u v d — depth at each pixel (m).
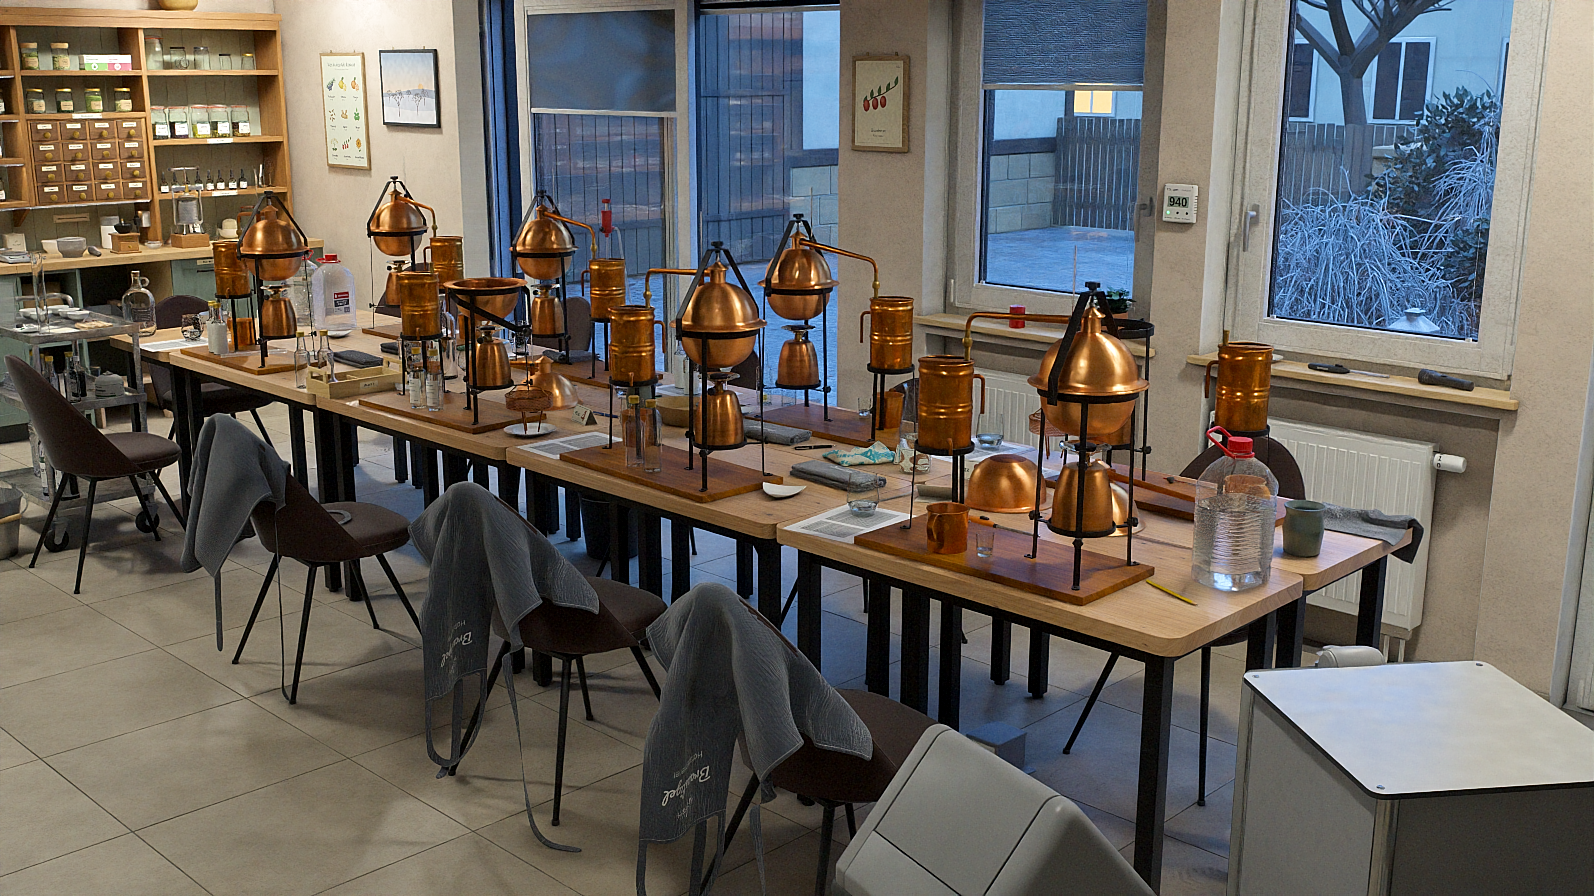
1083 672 4.911
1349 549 3.668
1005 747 4.152
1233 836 2.746
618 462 4.393
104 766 4.245
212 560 4.575
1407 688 2.520
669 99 7.039
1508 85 4.470
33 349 5.925
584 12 7.344
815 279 4.813
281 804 4.027
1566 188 4.291
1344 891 2.286
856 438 4.679
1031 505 3.997
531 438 4.764
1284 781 2.473
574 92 7.503
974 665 4.968
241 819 3.947
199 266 8.407
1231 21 4.971
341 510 4.950
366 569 5.917
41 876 3.668
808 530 3.815
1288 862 2.468
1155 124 5.286
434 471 5.875
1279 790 2.492
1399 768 2.232
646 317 4.394
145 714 4.587
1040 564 3.491
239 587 5.711
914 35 5.798
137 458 5.711
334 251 9.059
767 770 2.939
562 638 3.921
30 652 5.074
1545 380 4.415
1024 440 5.762
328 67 8.736
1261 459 4.315
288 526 4.639
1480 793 2.172
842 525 3.857
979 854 2.225
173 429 6.936
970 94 5.810
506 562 3.715
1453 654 4.862
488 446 4.680
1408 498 4.764
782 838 3.851
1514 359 4.466
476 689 4.774
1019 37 5.629
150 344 6.380
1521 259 4.532
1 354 7.760
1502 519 4.566
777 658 2.973
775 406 5.217
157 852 3.784
